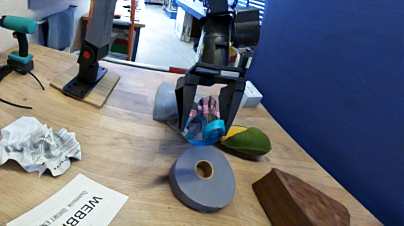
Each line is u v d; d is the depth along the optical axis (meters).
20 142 0.242
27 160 0.194
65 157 0.225
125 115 0.325
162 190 0.088
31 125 0.317
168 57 2.130
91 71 0.445
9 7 0.770
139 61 2.154
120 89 0.435
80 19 1.624
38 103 0.399
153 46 2.619
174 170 0.110
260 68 0.165
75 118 0.339
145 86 0.428
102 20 0.388
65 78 0.500
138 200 0.089
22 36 0.536
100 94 0.408
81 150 0.243
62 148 0.245
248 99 0.133
